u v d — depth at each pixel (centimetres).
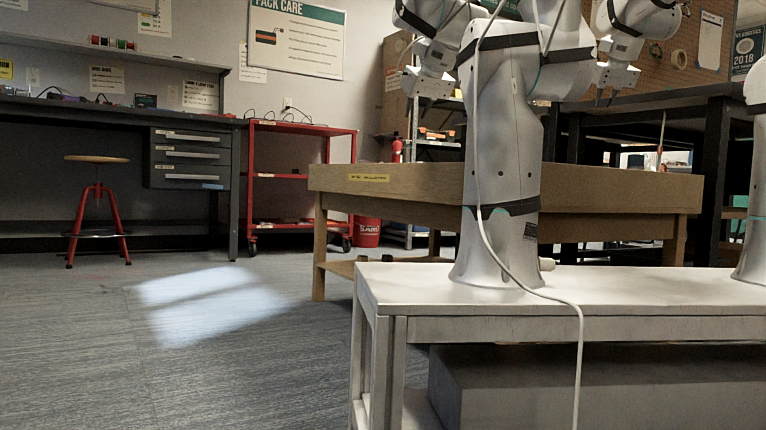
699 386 79.8
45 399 117.6
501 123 75.7
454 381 77.0
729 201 266.5
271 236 391.5
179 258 316.4
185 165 293.3
